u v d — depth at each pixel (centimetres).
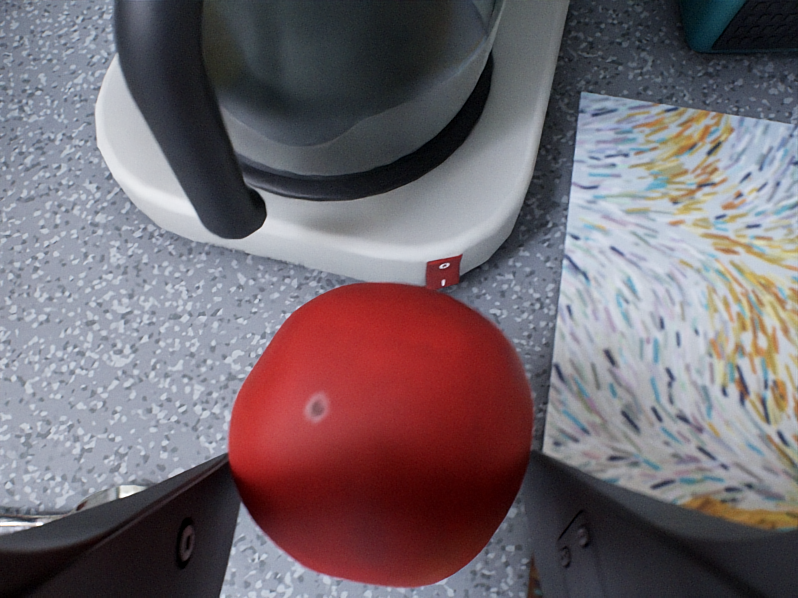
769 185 30.1
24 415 26.6
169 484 11.1
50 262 28.9
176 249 29.1
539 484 13.3
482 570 24.8
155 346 27.6
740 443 26.1
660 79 32.3
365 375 11.4
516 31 28.2
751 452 26.0
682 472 25.7
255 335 27.8
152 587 9.6
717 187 30.0
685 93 32.1
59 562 7.2
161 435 26.4
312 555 12.3
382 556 11.5
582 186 30.0
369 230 25.0
